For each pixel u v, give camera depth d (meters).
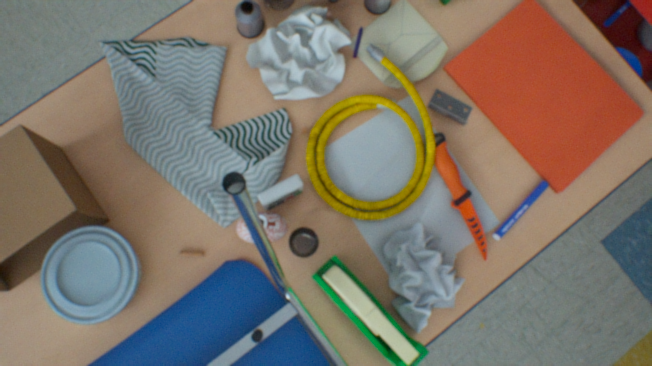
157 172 0.925
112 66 0.945
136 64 0.958
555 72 0.981
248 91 0.960
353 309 0.803
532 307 1.619
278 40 0.969
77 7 1.746
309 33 0.969
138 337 0.843
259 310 0.877
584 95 0.975
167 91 0.948
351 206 0.927
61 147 0.926
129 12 1.750
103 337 0.868
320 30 0.935
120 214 0.908
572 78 0.981
